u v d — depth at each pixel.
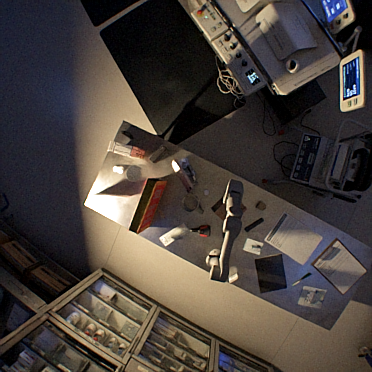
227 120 2.378
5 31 2.666
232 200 1.215
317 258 1.495
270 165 2.345
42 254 2.460
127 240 2.562
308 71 1.524
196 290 2.493
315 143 1.905
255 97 2.332
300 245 1.508
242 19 1.561
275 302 1.545
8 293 1.717
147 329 2.005
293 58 1.533
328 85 2.231
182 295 2.515
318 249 1.495
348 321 2.302
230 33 1.566
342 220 2.276
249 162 2.370
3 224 2.514
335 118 2.240
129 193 1.635
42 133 2.640
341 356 2.324
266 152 2.345
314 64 1.516
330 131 2.253
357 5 1.692
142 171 1.617
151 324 2.094
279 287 1.527
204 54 2.361
